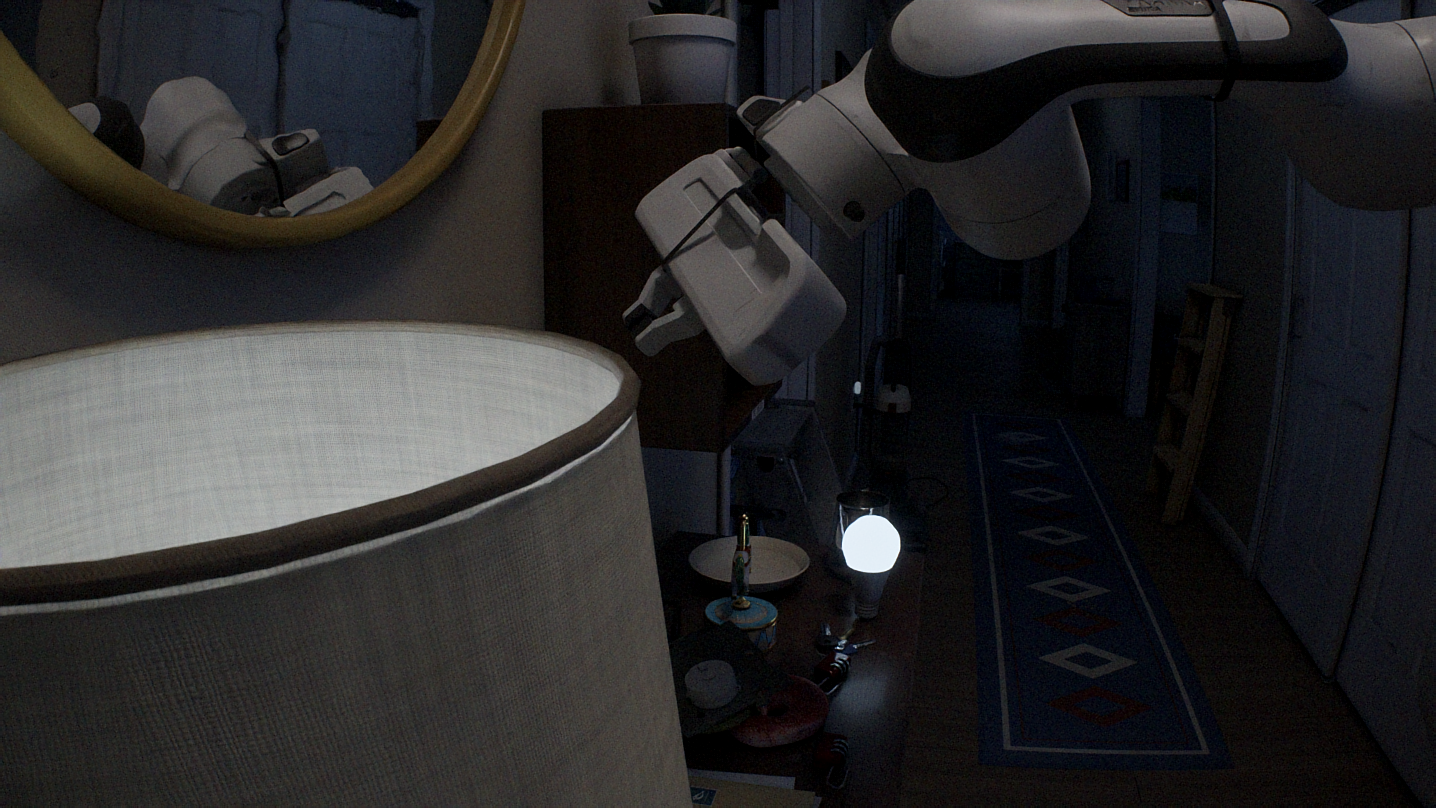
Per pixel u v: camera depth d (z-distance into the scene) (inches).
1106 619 99.99
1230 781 65.81
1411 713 60.42
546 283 30.26
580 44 31.33
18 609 2.93
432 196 22.91
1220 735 73.16
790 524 67.26
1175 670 86.50
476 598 4.48
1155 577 111.56
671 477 47.24
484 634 4.52
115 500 9.91
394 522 4.00
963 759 74.65
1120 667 88.43
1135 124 193.44
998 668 90.23
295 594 3.69
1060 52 14.38
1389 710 64.64
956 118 15.21
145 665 3.23
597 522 5.56
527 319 29.31
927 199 355.24
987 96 14.83
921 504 130.80
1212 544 121.95
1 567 8.34
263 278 16.76
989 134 15.38
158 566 3.23
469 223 25.01
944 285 494.69
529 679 4.83
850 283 135.15
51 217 11.07
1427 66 12.44
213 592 3.42
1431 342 64.10
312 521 3.76
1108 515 135.65
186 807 3.33
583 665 5.30
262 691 3.57
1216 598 103.60
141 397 9.89
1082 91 14.77
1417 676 60.97
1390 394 71.63
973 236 19.27
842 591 39.21
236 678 3.50
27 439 8.59
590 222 29.36
